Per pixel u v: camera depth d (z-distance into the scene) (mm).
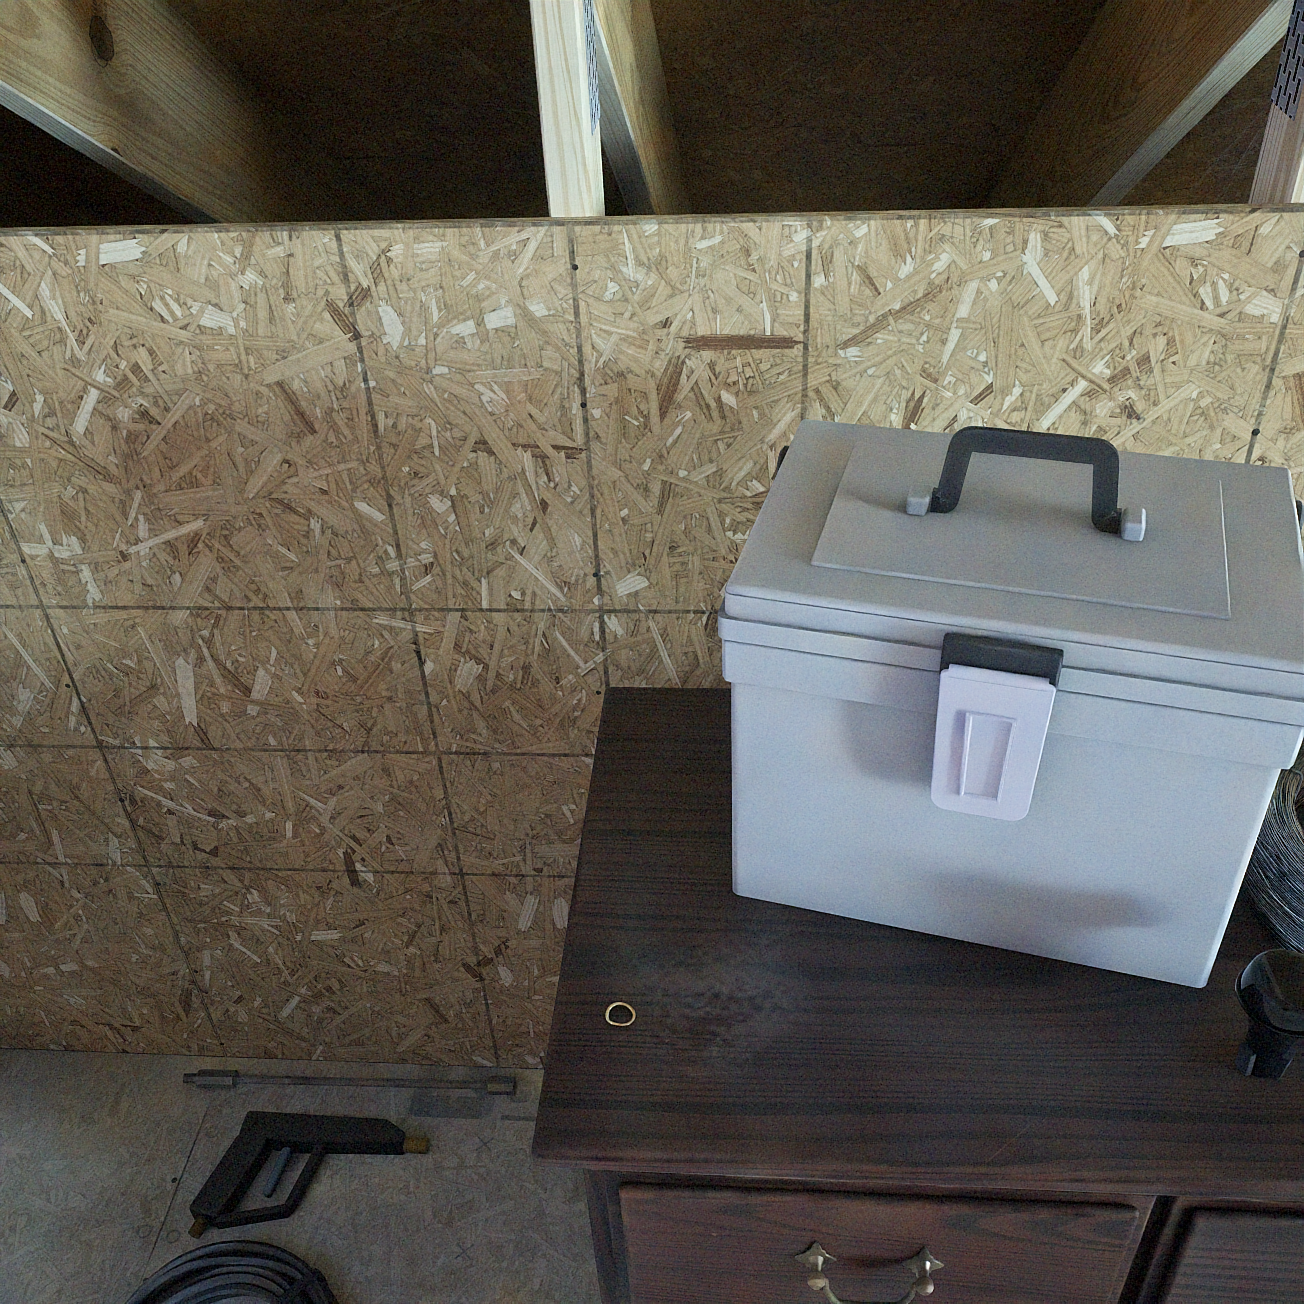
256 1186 1730
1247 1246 877
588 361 1171
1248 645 764
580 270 1119
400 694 1433
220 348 1190
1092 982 940
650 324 1144
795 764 916
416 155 2246
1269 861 949
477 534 1295
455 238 1110
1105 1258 900
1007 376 1149
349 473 1262
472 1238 1659
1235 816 829
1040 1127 850
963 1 1623
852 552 857
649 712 1204
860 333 1135
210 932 1715
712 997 944
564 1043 918
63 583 1373
